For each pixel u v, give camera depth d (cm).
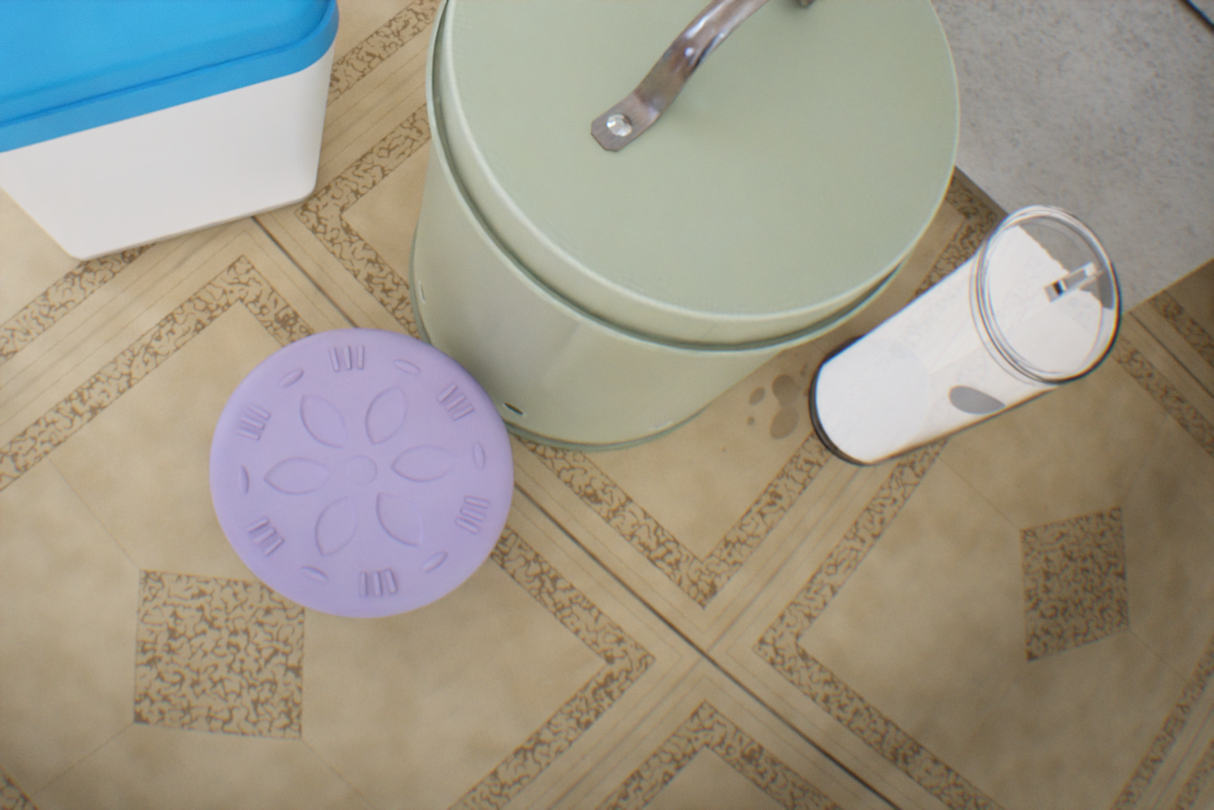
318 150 46.5
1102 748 35.4
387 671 39.1
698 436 45.8
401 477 37.9
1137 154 38.8
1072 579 41.1
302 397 39.4
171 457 43.7
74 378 45.2
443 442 38.7
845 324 49.1
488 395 40.3
